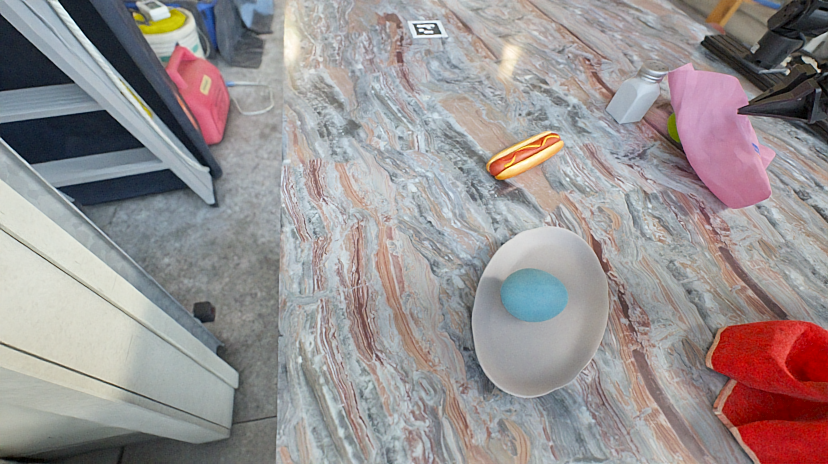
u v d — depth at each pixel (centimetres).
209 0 186.2
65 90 86.9
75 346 47.8
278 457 32.6
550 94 69.0
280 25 237.1
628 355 39.6
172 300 85.4
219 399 93.6
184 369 76.7
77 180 105.9
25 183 50.4
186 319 93.6
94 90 77.5
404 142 58.8
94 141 143.7
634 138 62.2
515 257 45.1
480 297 40.5
